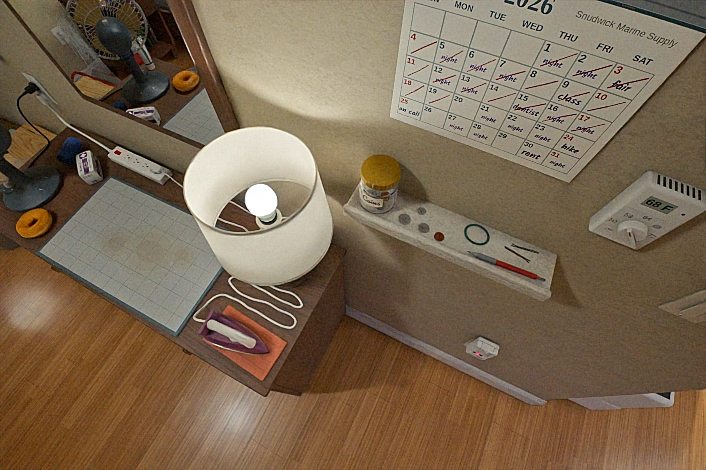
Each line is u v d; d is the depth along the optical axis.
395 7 0.380
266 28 0.488
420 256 0.856
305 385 1.409
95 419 1.477
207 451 1.430
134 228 1.009
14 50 0.970
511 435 1.470
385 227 0.620
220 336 0.818
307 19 0.445
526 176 0.493
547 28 0.323
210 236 0.563
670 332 0.631
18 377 1.551
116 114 1.010
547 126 0.408
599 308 0.678
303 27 0.458
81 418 1.477
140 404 1.511
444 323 1.189
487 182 0.540
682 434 1.464
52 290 1.761
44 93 1.135
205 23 0.534
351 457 1.428
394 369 1.600
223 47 0.561
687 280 0.505
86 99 0.971
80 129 1.210
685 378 0.742
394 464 1.417
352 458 1.426
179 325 0.874
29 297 1.740
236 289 0.923
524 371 1.221
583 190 0.465
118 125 1.077
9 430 1.444
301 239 0.599
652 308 0.599
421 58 0.413
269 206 0.626
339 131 0.605
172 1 0.499
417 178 0.612
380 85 0.481
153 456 1.416
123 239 0.991
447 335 1.286
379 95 0.496
